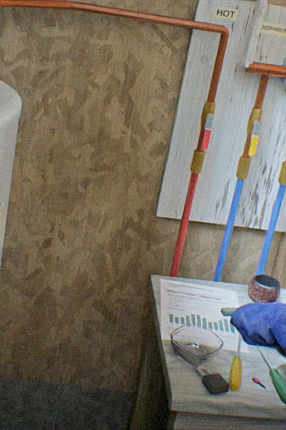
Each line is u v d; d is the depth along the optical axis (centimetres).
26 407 221.5
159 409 225.7
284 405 154.1
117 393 222.2
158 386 202.1
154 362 199.2
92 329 213.6
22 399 220.4
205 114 185.1
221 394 153.9
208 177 197.5
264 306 185.0
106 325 213.5
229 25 183.3
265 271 211.6
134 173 197.3
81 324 212.7
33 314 210.2
